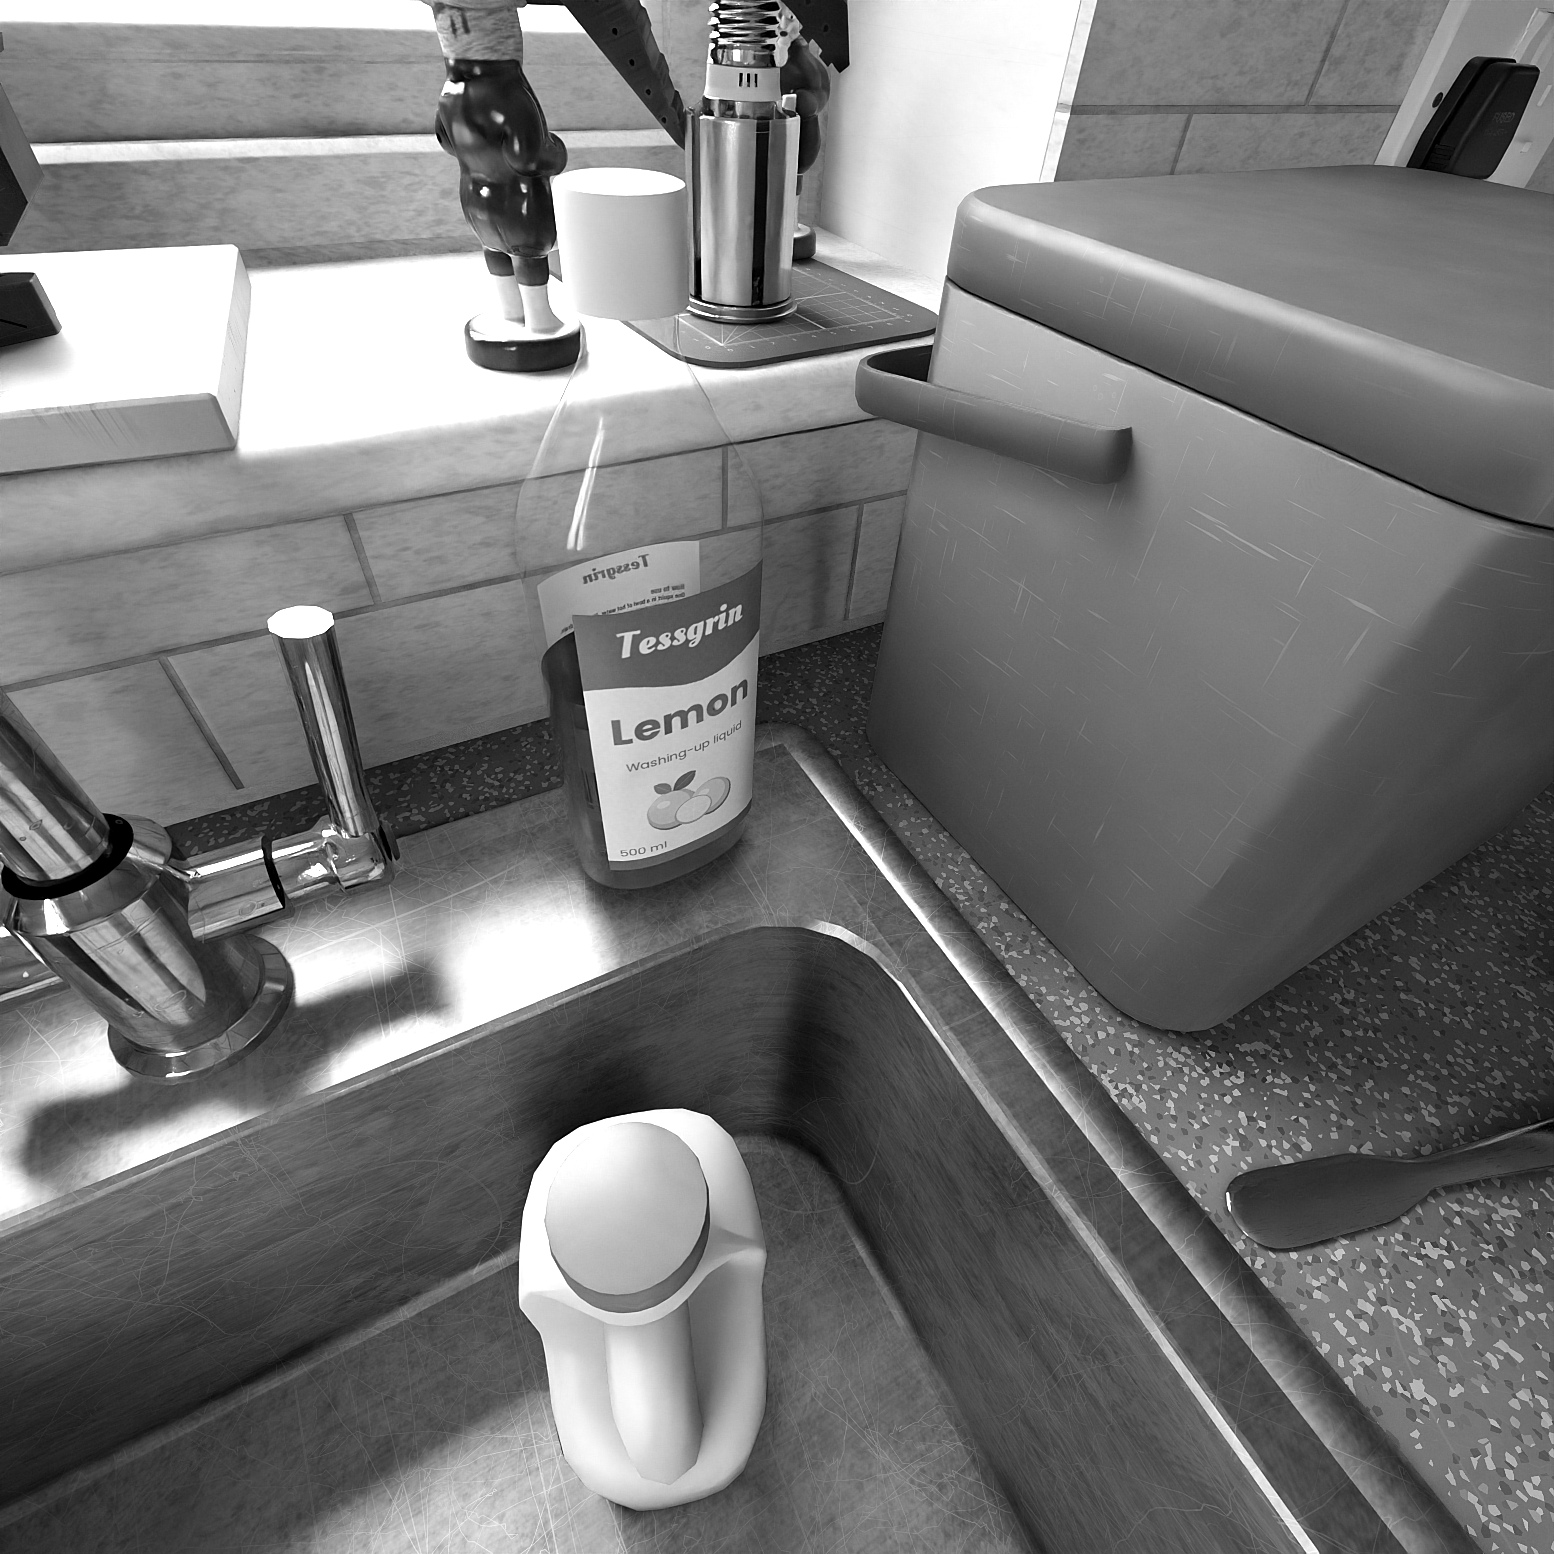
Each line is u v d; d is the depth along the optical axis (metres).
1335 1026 0.291
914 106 0.387
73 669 0.279
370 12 0.359
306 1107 0.254
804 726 0.392
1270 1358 0.217
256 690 0.314
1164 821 0.241
